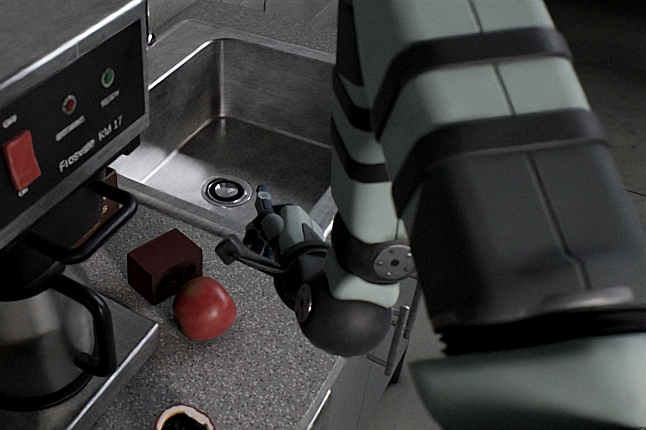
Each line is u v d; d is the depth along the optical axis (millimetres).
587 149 291
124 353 752
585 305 259
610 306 260
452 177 293
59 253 543
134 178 1305
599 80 2900
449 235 290
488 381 273
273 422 729
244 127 1454
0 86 456
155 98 1293
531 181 287
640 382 239
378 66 355
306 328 544
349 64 431
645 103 2753
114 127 576
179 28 1447
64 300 666
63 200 562
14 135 478
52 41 498
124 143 600
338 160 490
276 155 1373
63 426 686
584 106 301
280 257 625
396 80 326
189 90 1384
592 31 3233
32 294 645
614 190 282
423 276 326
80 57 510
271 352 798
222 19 1475
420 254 327
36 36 506
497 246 276
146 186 1042
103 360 664
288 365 783
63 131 521
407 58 322
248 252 591
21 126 481
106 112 560
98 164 577
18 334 650
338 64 458
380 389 1547
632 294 261
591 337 258
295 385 762
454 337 289
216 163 1362
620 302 259
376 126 364
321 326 531
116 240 957
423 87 313
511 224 280
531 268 268
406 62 322
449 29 323
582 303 259
